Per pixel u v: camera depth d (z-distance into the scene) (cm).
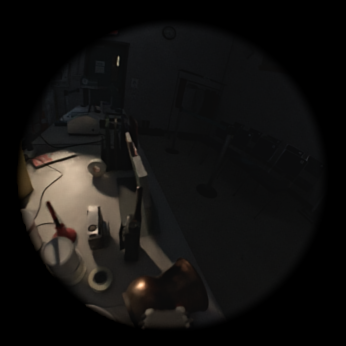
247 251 126.6
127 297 21.1
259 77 291.6
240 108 353.7
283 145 261.1
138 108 366.5
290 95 233.9
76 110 168.8
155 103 375.3
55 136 89.4
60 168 60.6
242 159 216.5
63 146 79.3
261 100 296.3
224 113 408.5
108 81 322.1
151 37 280.0
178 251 39.8
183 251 40.1
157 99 371.1
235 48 338.9
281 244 139.9
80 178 58.0
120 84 336.4
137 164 33.9
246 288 95.5
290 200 231.4
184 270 25.5
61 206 43.4
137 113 372.8
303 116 217.7
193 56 337.1
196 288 22.8
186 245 42.2
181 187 197.6
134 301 19.7
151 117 393.1
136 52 289.8
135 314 18.5
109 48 279.5
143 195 32.9
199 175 239.9
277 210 196.3
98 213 37.5
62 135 93.0
